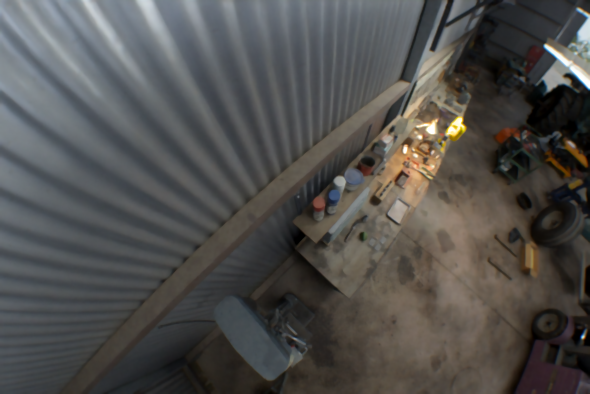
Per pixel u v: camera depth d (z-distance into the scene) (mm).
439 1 576
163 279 592
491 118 3604
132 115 247
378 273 2216
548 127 2579
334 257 1521
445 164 2949
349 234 1582
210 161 470
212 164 482
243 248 987
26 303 168
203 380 1611
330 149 819
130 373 782
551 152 2616
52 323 235
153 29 177
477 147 3108
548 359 892
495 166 2830
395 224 1604
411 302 1976
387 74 934
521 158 2287
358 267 1459
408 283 2099
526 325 1436
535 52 3819
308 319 1989
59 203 197
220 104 372
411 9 601
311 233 955
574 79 1572
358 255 1508
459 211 2480
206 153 444
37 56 79
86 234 274
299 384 1641
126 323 500
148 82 233
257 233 1034
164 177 375
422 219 2499
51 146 155
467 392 1251
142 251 442
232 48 296
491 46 5381
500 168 2537
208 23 237
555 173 2560
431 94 2148
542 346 1043
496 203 2449
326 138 856
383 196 1640
